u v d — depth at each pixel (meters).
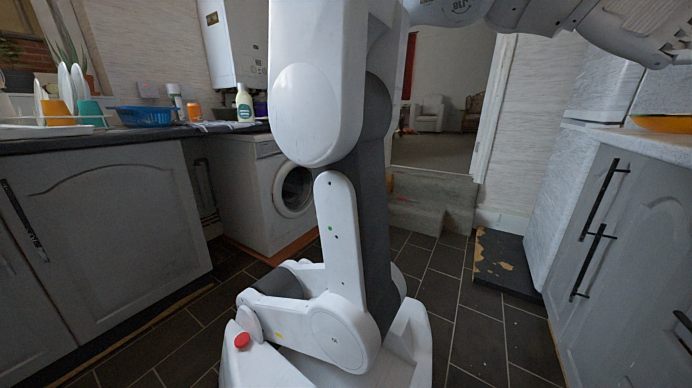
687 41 0.230
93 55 1.146
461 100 5.480
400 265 1.427
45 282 0.705
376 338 0.394
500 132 1.580
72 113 0.847
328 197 0.366
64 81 0.923
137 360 0.896
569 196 0.973
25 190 0.642
